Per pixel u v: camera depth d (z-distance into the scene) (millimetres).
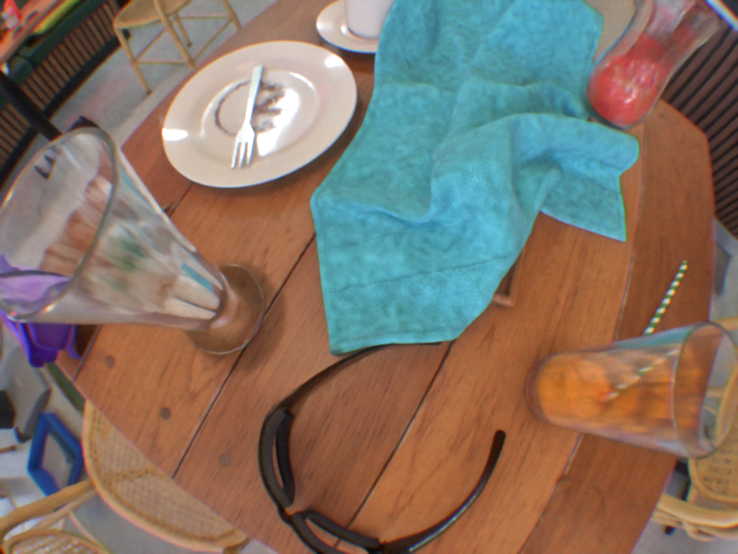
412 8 300
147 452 215
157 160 299
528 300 256
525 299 257
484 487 212
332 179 284
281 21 370
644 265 266
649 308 253
